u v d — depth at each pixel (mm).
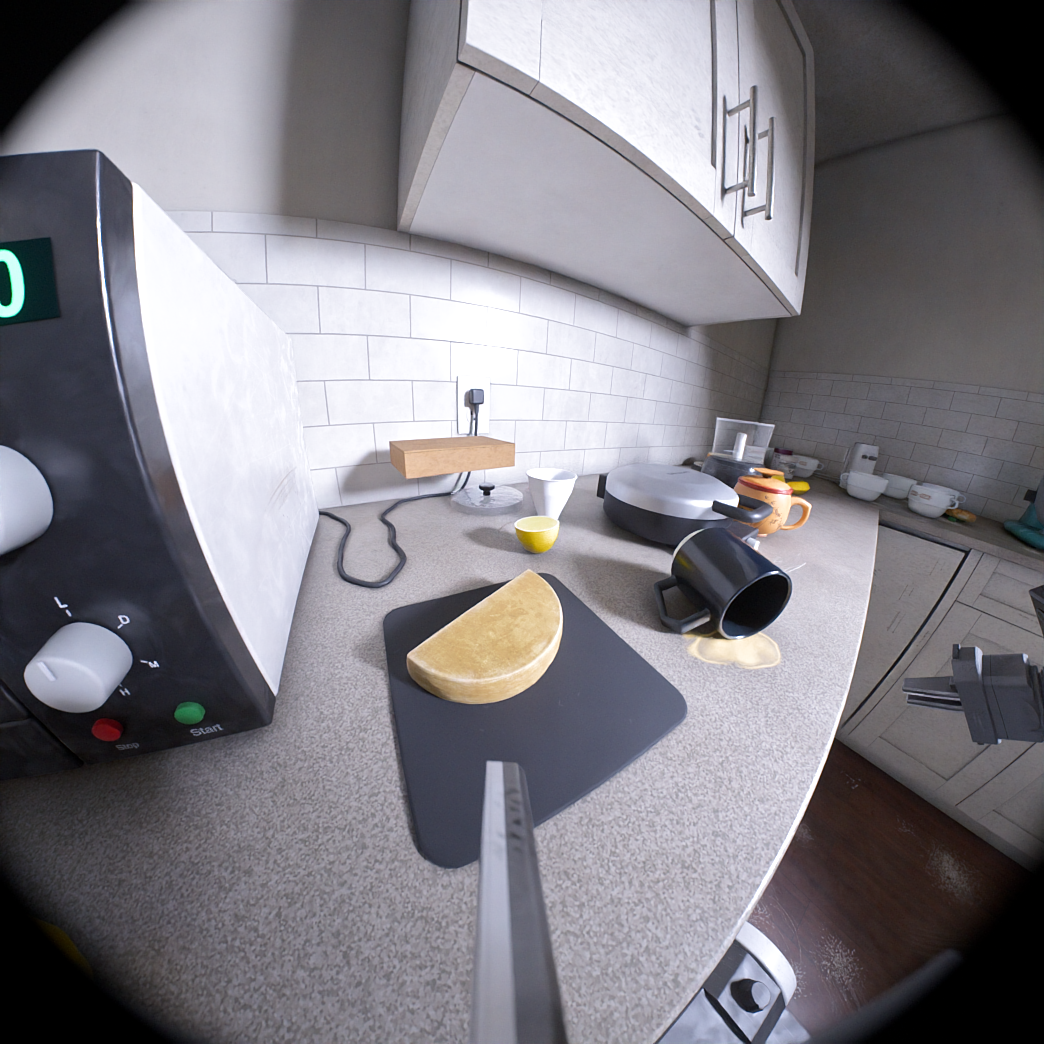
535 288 532
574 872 89
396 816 107
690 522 345
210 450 123
